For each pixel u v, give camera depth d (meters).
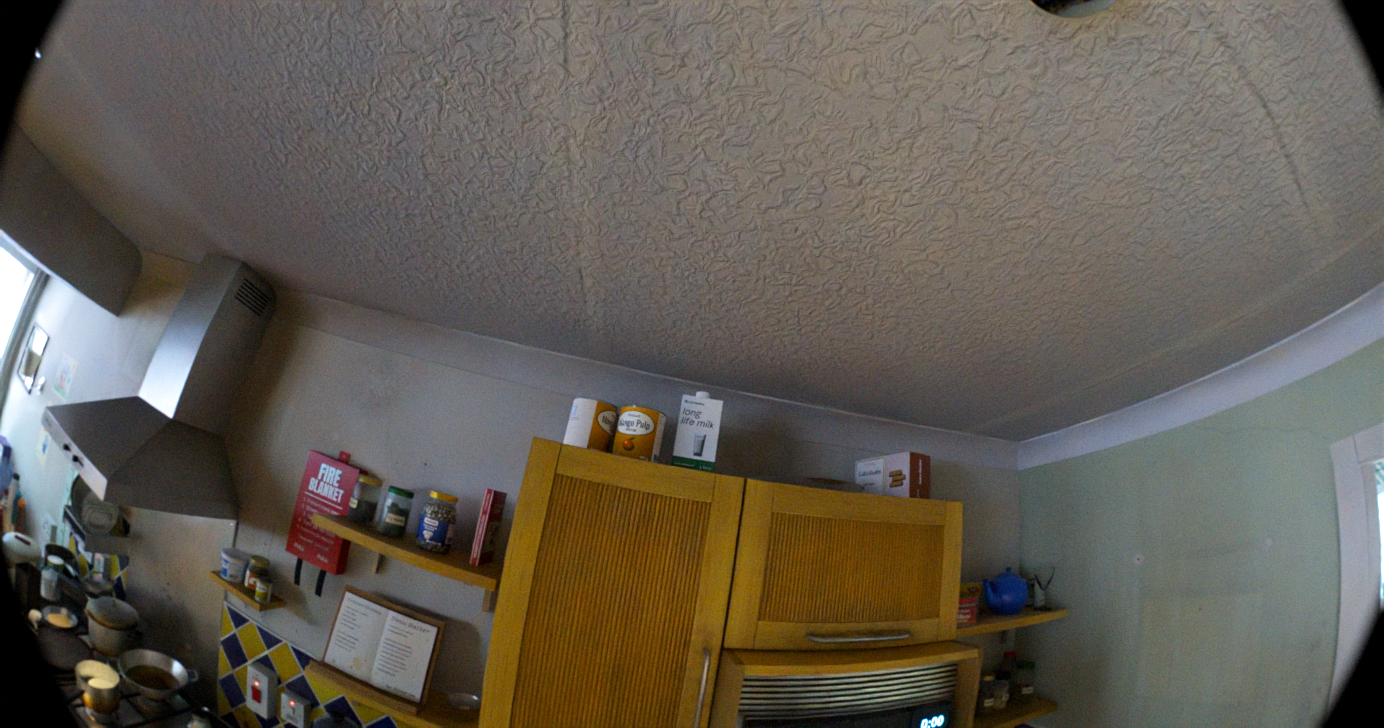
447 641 0.784
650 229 0.558
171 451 0.543
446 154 0.453
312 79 0.323
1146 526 0.714
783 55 0.306
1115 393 0.767
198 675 0.459
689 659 0.626
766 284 0.639
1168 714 0.397
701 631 0.651
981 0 0.215
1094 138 0.280
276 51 0.274
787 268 0.593
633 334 0.882
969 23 0.236
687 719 0.578
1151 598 0.615
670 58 0.324
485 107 0.385
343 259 0.740
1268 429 0.418
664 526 0.720
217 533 0.675
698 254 0.595
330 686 0.538
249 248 0.734
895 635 0.664
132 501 0.365
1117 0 0.161
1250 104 0.149
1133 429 0.835
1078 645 0.777
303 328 0.992
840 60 0.300
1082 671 0.719
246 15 0.217
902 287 0.583
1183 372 0.605
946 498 1.190
